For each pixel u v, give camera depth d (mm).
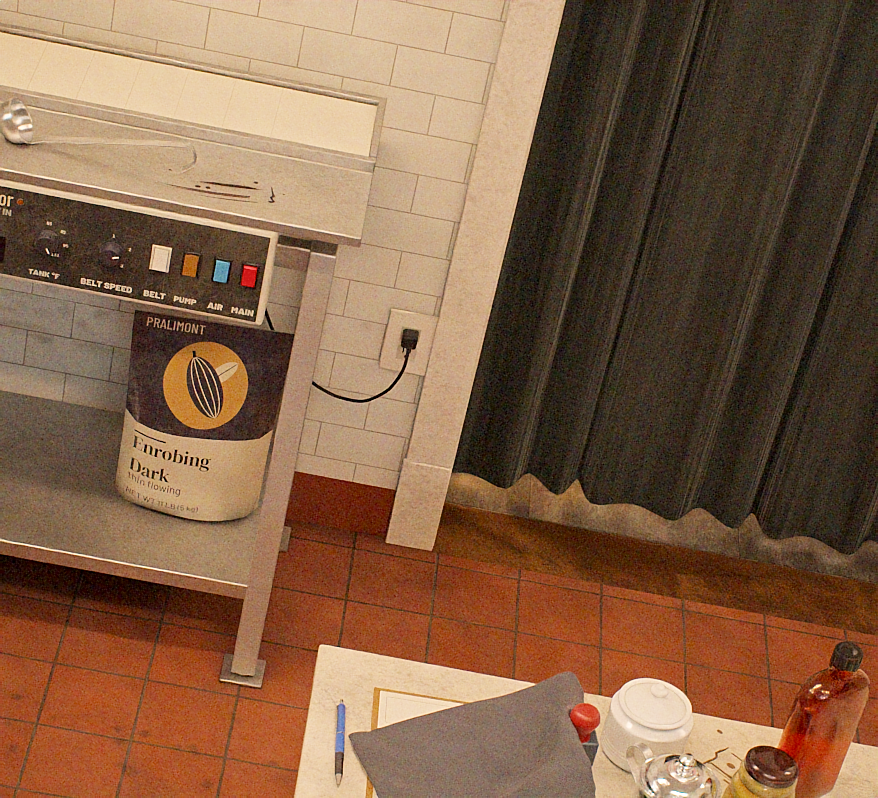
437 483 4430
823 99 4264
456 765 2711
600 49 4189
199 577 4016
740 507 4685
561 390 4617
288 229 3607
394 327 4267
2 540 4000
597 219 4431
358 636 4278
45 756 3893
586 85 4231
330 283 3689
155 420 4041
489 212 4121
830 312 4472
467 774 2701
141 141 3654
